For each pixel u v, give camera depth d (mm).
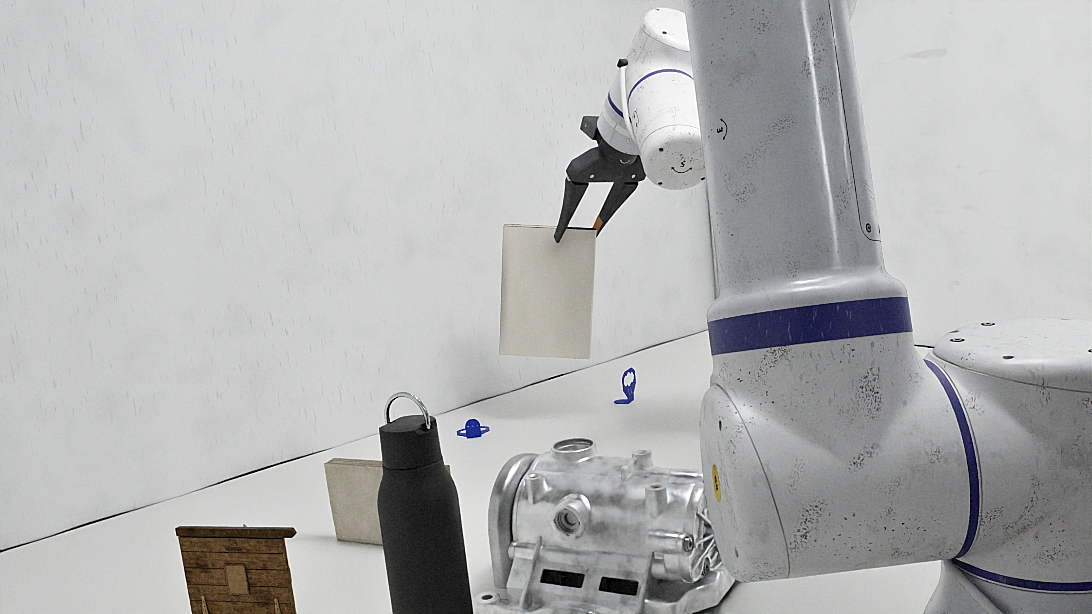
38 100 1441
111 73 1493
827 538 765
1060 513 771
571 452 1145
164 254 1560
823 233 786
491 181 1936
